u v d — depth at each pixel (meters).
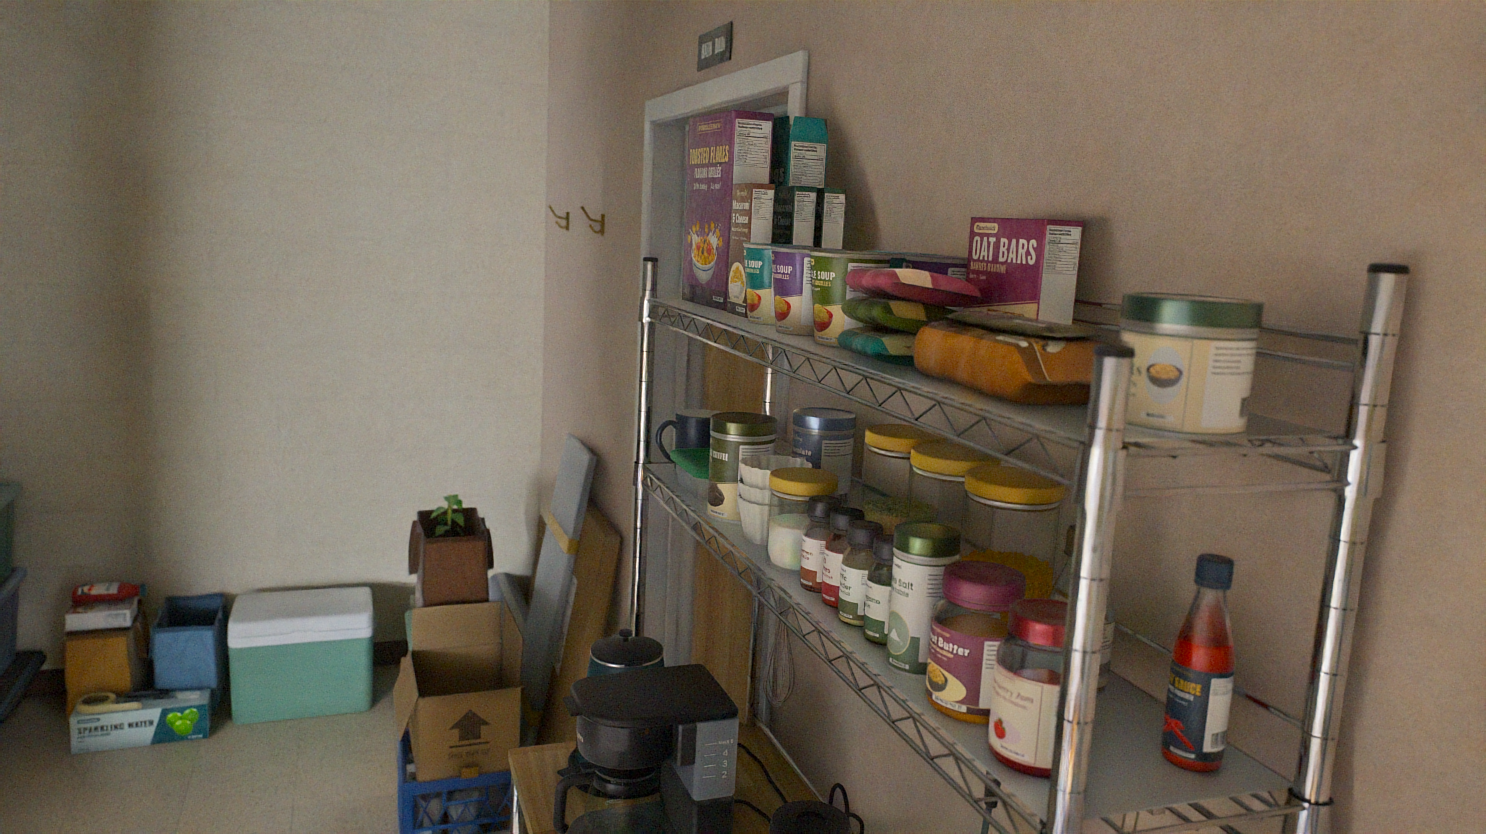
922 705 0.967
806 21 1.831
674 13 2.562
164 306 3.866
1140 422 0.777
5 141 3.628
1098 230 1.126
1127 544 1.088
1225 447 0.749
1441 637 0.780
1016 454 1.267
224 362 3.962
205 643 3.775
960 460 1.160
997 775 0.850
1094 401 0.714
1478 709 0.756
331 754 3.634
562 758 1.855
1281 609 0.911
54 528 3.874
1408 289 0.801
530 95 4.155
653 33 2.737
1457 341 0.767
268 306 3.978
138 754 3.580
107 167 3.736
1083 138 1.147
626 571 3.061
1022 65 1.249
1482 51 0.749
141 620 3.903
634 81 2.922
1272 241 0.916
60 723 3.763
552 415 4.151
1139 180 1.067
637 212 2.907
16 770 3.453
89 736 3.571
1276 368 0.913
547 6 4.119
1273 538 0.918
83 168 3.713
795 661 1.903
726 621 2.985
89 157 3.713
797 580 1.286
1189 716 0.865
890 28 1.550
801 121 1.614
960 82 1.375
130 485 3.930
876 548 1.092
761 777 1.825
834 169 1.731
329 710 3.902
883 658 1.067
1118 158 1.096
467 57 4.056
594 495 3.453
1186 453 0.737
